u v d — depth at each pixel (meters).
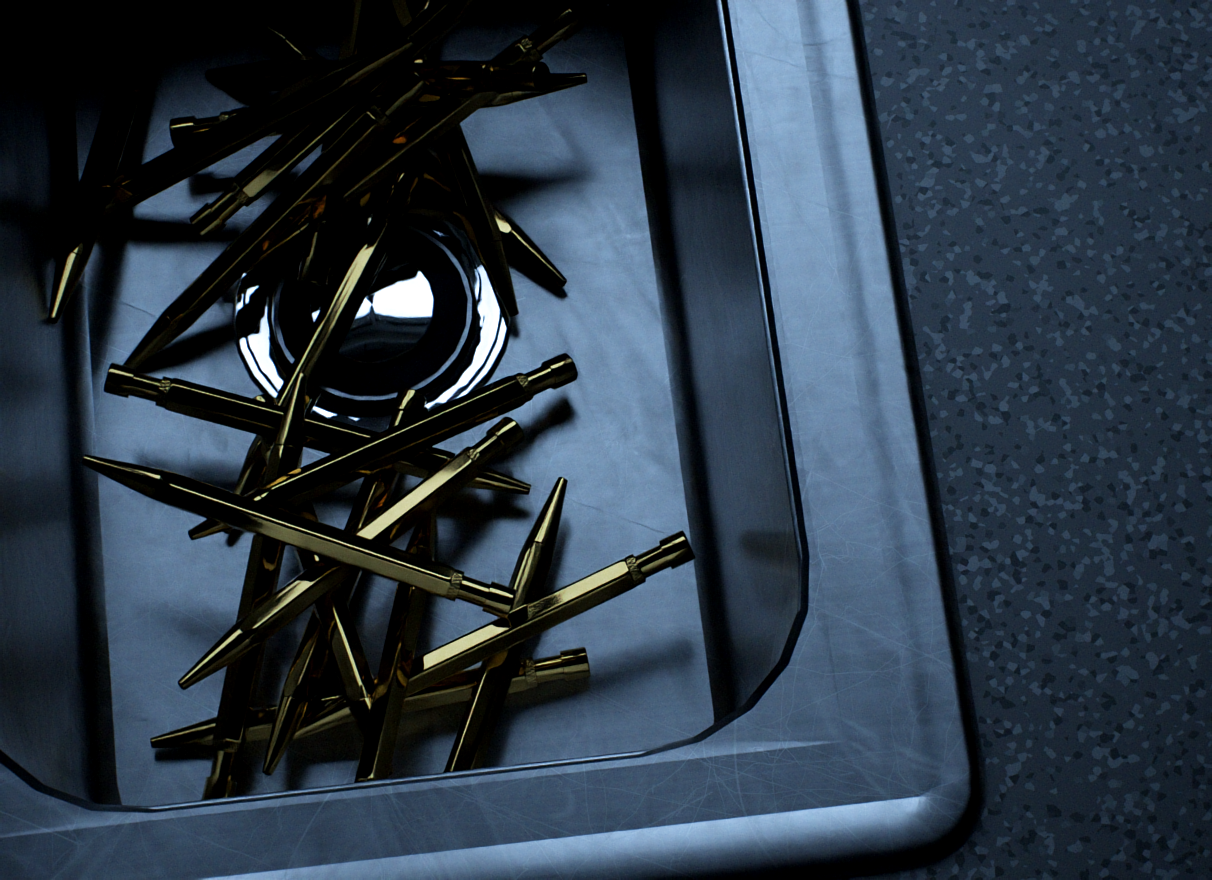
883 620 0.933
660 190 1.173
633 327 1.158
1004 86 0.998
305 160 1.184
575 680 1.110
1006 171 0.987
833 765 0.918
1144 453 0.953
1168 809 0.914
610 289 1.163
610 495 1.135
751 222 0.982
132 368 1.116
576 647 1.115
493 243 1.152
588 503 1.134
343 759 1.101
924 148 0.990
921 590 0.934
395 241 1.171
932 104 0.996
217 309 1.163
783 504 0.961
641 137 1.184
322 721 1.091
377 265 1.162
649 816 0.913
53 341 1.130
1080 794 0.916
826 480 0.949
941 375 0.963
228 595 1.123
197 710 1.109
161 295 1.165
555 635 1.116
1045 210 0.982
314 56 1.189
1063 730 0.923
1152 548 0.942
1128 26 1.005
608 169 1.181
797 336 0.966
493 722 1.088
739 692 1.088
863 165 0.984
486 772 0.920
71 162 1.184
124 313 1.163
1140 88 0.997
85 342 1.158
